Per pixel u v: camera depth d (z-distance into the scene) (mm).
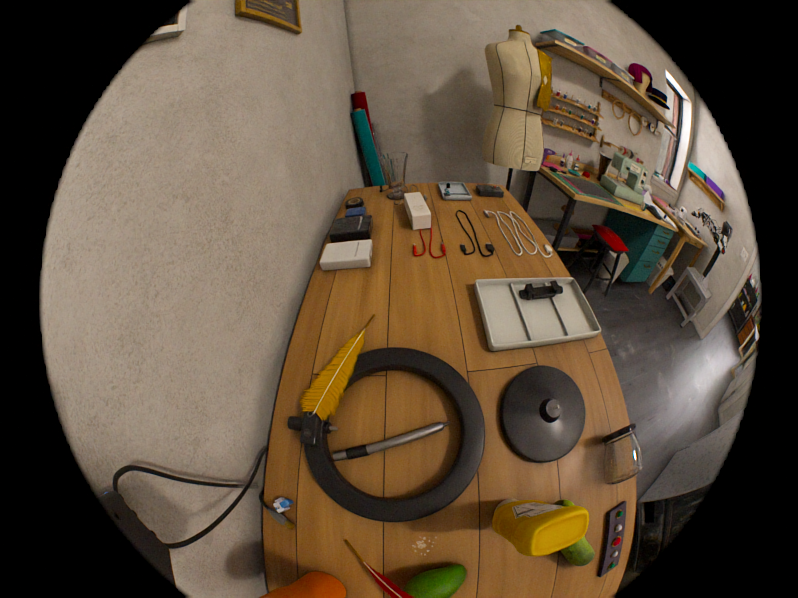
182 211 162
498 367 334
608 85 519
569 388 276
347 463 257
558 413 243
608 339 1069
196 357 189
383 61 766
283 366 397
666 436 486
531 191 1314
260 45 165
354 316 423
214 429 190
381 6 443
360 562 153
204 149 170
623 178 1072
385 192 773
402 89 914
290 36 229
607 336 1084
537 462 223
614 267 1125
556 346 342
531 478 213
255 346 317
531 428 250
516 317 386
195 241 192
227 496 160
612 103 622
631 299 1238
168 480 84
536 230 572
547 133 1012
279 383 374
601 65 347
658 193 1003
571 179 941
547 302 401
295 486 229
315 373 351
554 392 276
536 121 701
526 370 311
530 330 358
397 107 1007
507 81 574
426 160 1281
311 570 133
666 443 454
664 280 1156
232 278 269
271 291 376
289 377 347
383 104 990
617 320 1144
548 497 186
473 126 1075
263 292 350
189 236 180
